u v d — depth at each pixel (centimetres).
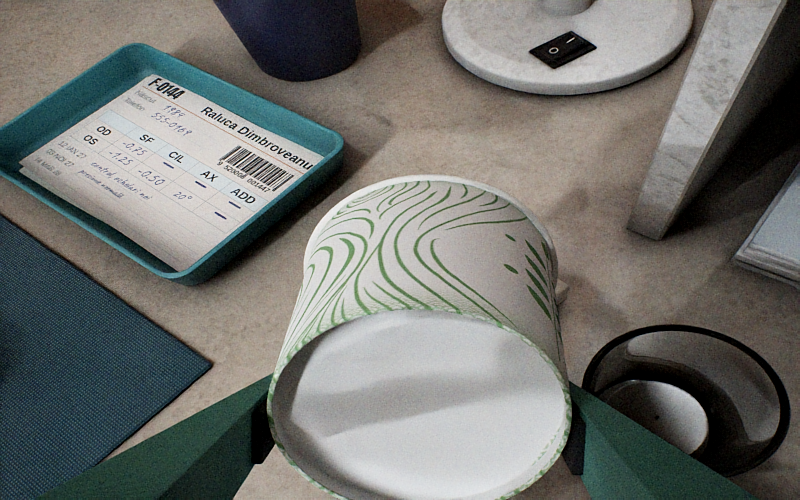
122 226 38.0
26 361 34.5
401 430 13.4
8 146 40.8
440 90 41.3
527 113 39.6
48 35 48.3
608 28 39.6
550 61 38.6
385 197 20.6
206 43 46.0
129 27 47.8
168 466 9.5
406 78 42.2
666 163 28.2
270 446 13.4
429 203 19.1
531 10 41.0
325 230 21.5
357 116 41.0
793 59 31.5
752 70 22.2
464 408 13.2
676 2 40.3
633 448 10.7
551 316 14.9
